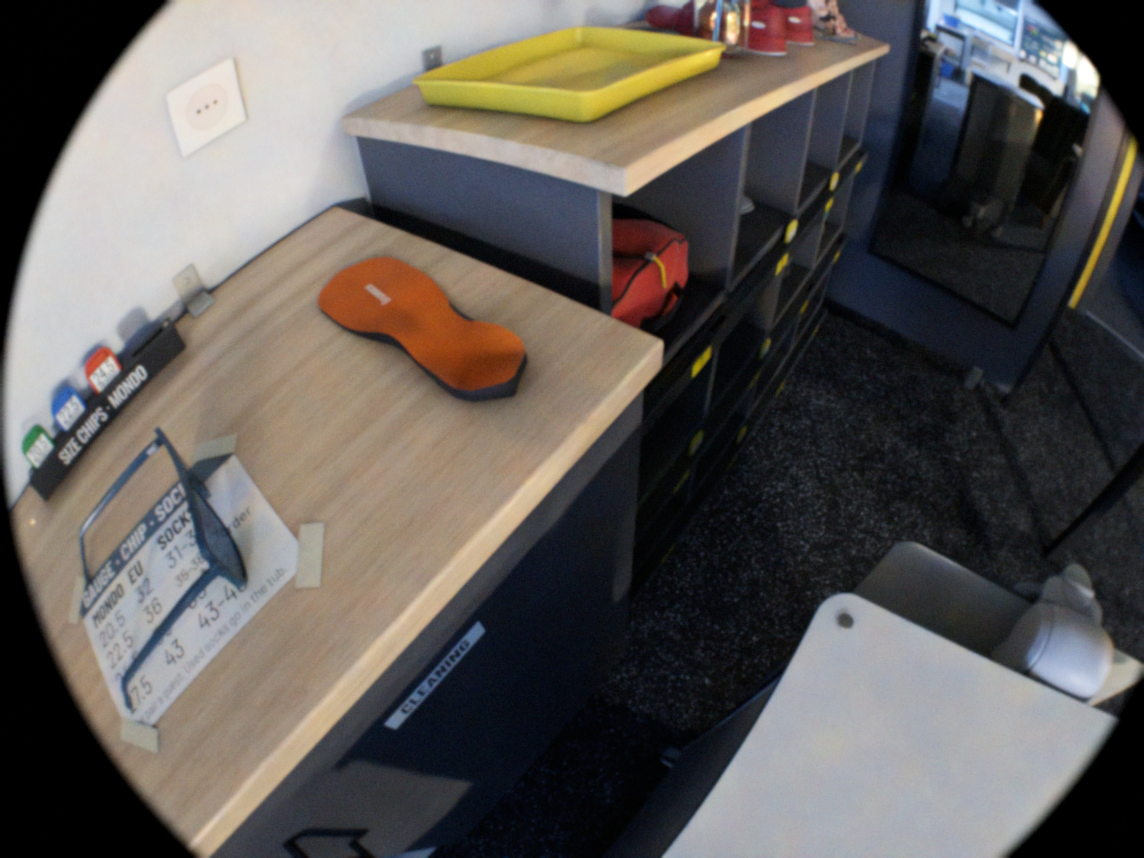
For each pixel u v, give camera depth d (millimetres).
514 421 357
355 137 538
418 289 444
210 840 168
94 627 235
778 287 1050
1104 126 726
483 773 614
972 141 1067
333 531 304
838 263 1651
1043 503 1271
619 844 643
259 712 225
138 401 380
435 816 538
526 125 430
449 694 396
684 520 1220
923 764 221
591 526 489
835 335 1734
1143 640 883
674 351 705
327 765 277
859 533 1270
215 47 335
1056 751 198
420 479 329
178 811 167
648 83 462
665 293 679
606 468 453
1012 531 1226
